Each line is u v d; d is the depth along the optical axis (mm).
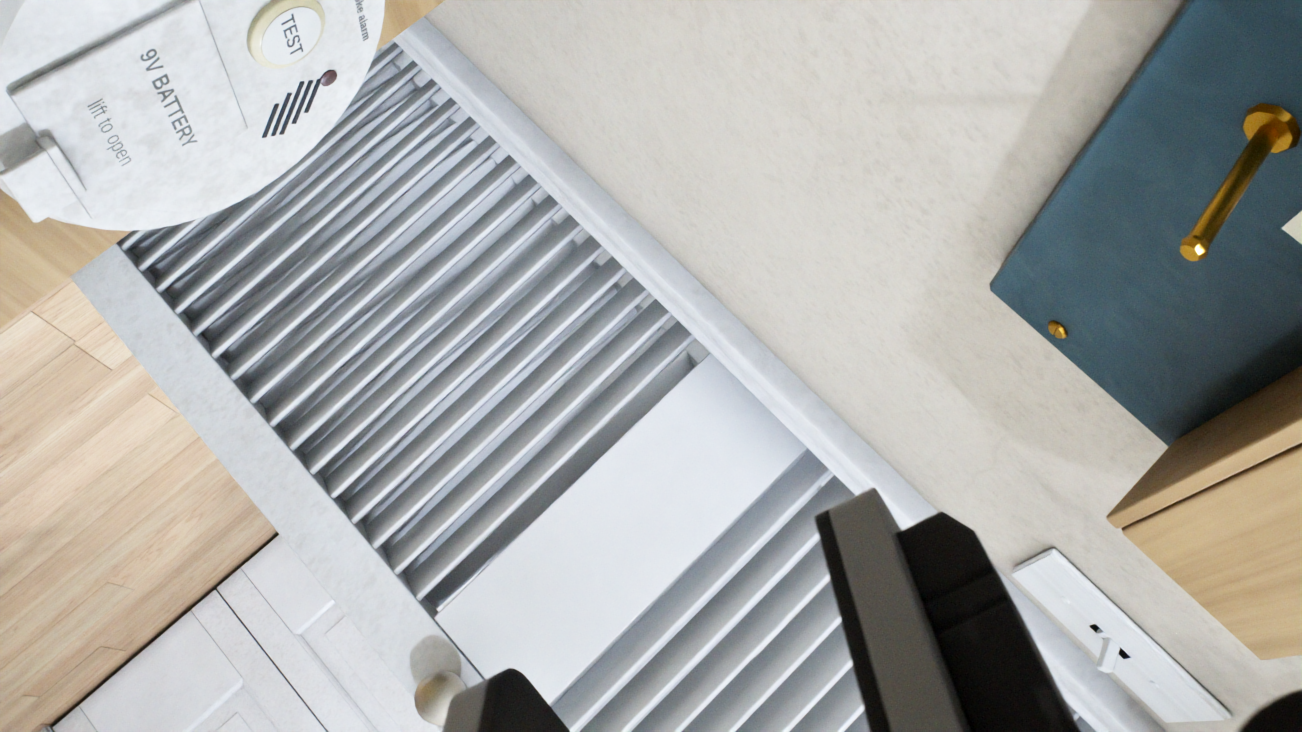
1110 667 561
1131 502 348
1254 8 236
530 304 818
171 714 2613
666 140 585
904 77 376
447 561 764
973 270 429
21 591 2086
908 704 81
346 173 940
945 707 79
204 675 2645
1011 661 85
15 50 272
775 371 687
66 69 283
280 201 931
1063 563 551
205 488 2332
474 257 926
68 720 2607
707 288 704
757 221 564
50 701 2518
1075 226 338
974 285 436
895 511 660
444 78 827
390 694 2633
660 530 753
